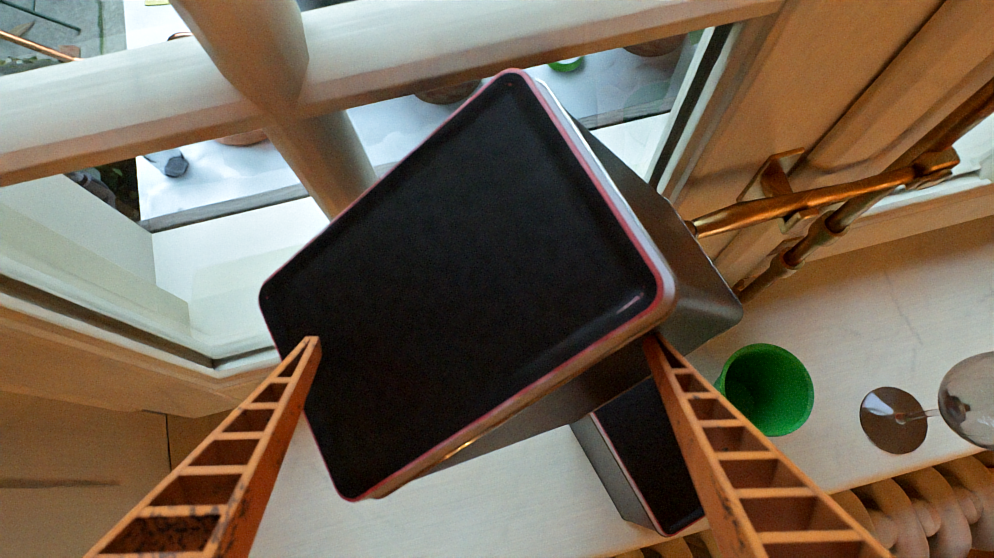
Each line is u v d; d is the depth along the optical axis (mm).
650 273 151
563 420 304
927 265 703
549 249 164
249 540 131
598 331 156
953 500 805
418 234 183
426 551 617
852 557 120
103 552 115
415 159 184
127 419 591
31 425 470
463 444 183
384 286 187
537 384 162
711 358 673
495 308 169
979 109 324
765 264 629
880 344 676
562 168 164
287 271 204
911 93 302
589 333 157
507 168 171
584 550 616
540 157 167
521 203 168
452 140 180
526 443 648
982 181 596
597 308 157
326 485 637
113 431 566
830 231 478
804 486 131
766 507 129
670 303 158
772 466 139
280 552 619
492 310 170
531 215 167
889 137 350
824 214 483
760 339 679
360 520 627
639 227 164
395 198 187
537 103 168
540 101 167
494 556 615
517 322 166
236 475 134
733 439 151
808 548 118
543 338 163
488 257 172
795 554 118
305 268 201
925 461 639
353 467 187
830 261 705
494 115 174
